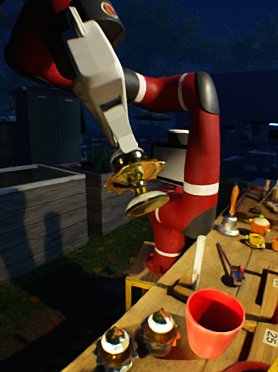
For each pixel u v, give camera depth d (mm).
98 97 171
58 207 1724
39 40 275
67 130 4261
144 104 579
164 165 830
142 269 889
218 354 331
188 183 599
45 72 342
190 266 619
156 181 3003
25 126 3654
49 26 219
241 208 1088
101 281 1566
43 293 1393
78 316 1228
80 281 1551
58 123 4054
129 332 394
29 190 1486
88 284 1524
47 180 1619
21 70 319
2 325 1082
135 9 20678
